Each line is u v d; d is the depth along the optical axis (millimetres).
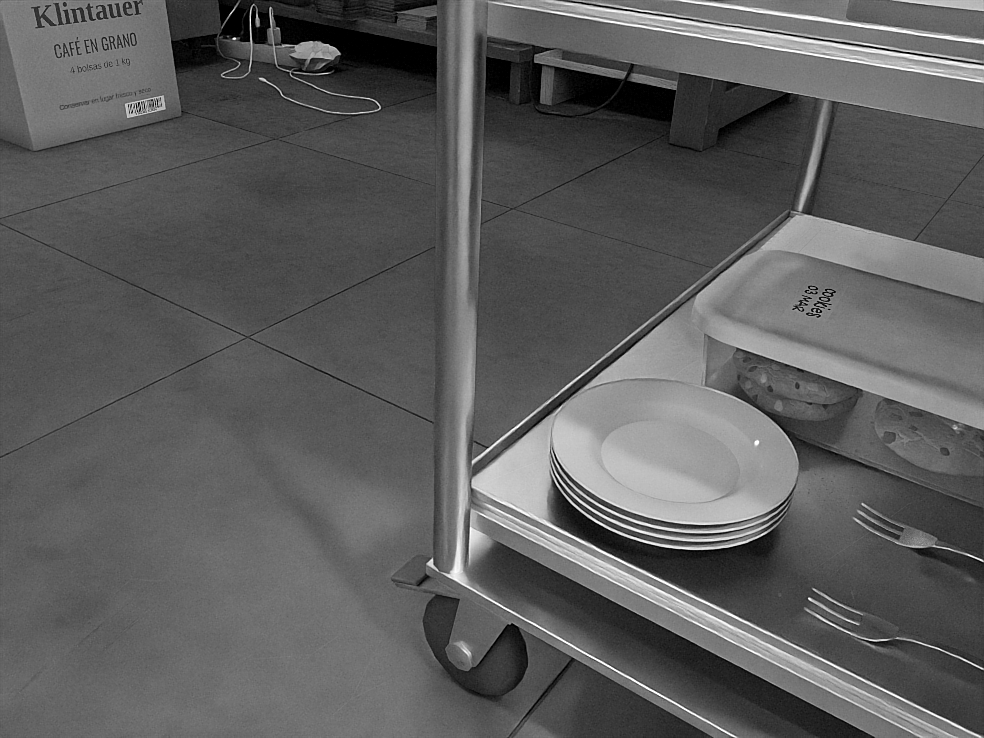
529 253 1390
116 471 887
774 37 353
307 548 804
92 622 721
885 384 577
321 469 903
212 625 723
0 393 997
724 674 527
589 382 708
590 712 666
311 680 681
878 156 1908
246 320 1166
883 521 576
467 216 459
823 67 341
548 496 584
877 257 920
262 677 681
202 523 827
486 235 1445
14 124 1709
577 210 1560
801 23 345
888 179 1777
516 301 1246
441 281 480
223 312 1183
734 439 598
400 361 1093
